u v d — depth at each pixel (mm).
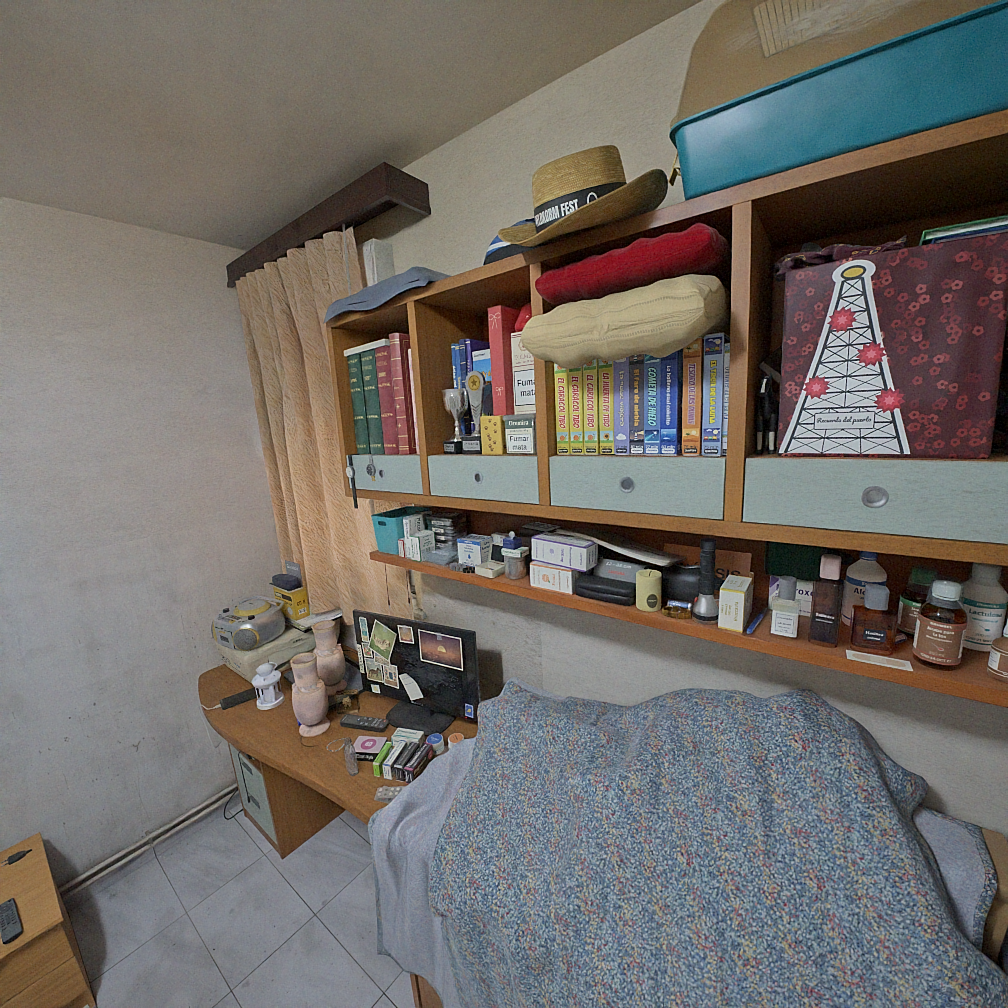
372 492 1327
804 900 674
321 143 1222
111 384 1586
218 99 1018
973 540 554
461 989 973
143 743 1736
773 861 722
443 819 1044
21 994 1114
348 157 1299
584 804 907
